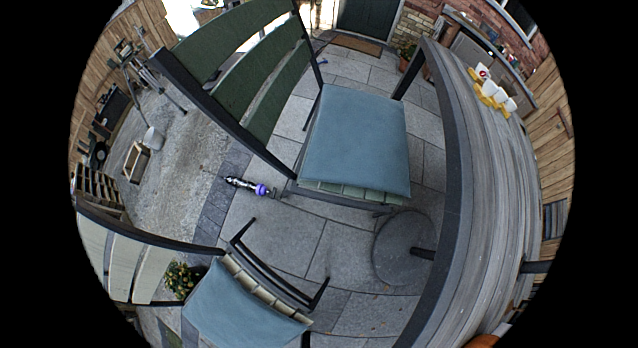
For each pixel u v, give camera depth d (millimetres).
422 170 955
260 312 241
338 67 1328
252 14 177
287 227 787
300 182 434
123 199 643
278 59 290
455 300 86
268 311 250
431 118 1158
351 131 444
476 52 702
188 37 98
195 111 1076
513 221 121
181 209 751
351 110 471
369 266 712
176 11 278
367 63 1399
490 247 111
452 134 202
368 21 1468
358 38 1671
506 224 122
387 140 438
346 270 703
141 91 1336
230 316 208
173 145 936
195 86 135
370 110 471
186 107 1101
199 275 517
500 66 603
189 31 451
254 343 174
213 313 202
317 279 676
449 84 243
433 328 71
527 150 215
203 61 135
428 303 103
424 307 104
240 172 892
